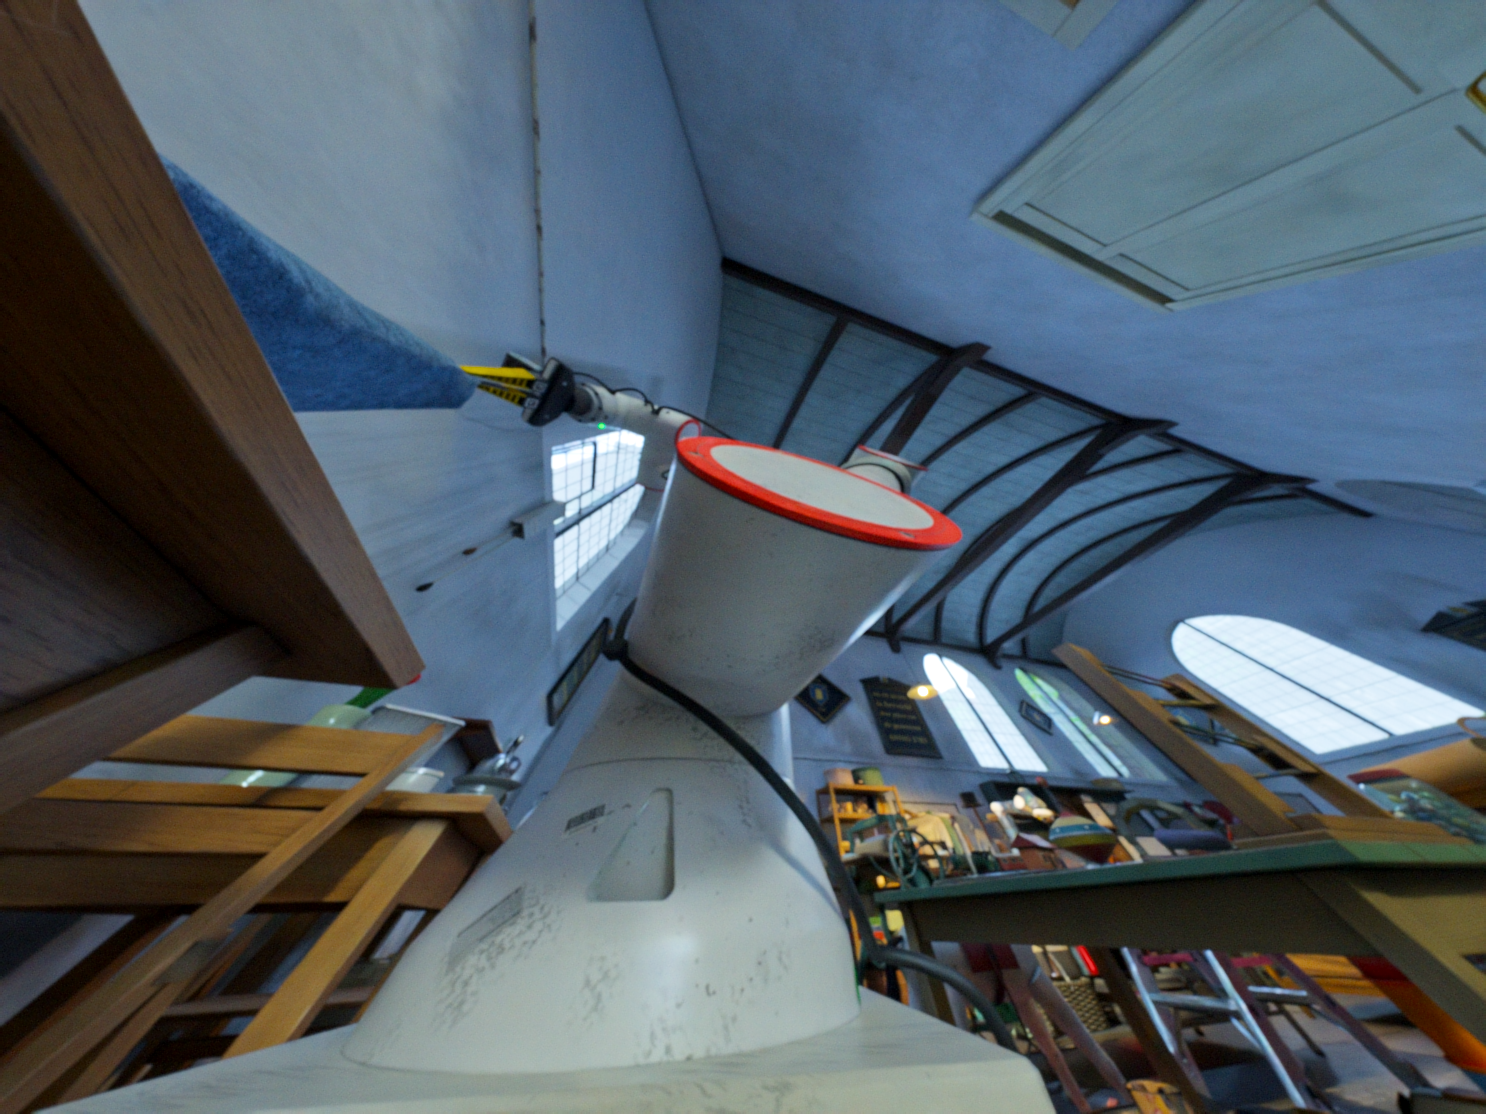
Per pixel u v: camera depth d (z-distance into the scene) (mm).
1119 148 1017
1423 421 2064
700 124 1492
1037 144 1114
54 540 137
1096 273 1581
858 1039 76
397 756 441
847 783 3649
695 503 96
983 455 5479
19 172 83
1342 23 661
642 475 621
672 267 2010
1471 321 1266
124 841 308
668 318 2252
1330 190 953
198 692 187
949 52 936
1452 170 828
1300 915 403
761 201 1935
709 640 119
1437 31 634
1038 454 5138
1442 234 973
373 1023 78
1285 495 5110
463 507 1106
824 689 5215
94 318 103
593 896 95
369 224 624
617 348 1722
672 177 1623
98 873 426
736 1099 57
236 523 155
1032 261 1714
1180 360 2253
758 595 100
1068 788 4652
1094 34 808
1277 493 5163
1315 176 934
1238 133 888
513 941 81
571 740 3550
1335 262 1164
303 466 155
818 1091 58
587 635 3266
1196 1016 1616
